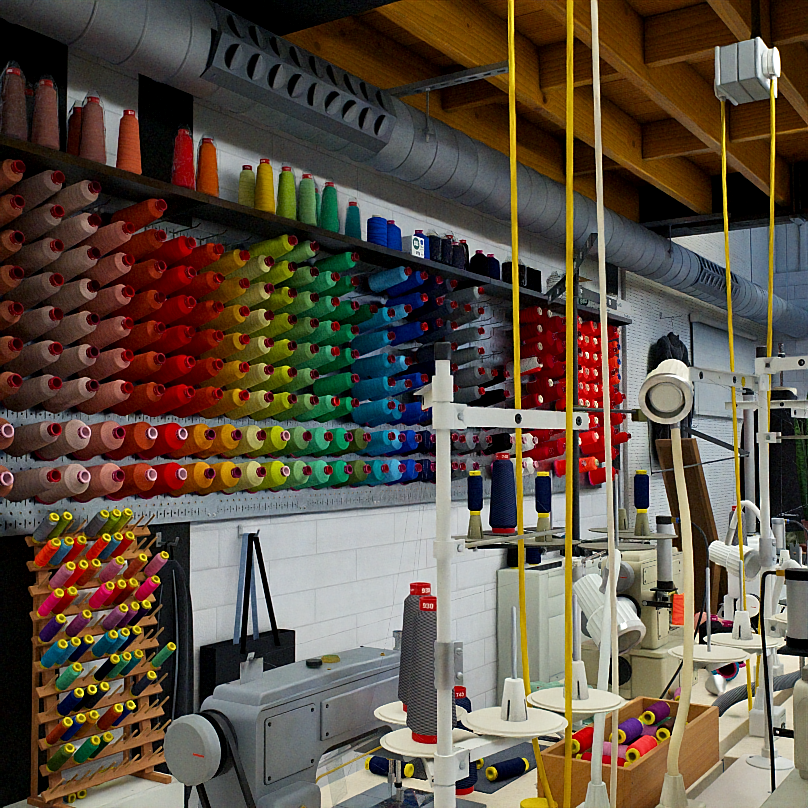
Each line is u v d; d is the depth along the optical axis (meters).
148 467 2.497
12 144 2.135
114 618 2.390
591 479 5.047
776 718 1.963
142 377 2.518
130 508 2.607
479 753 1.119
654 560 2.365
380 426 3.561
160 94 2.762
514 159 1.352
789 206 4.950
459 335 3.862
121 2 2.194
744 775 1.703
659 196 5.315
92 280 2.312
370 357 3.354
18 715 2.338
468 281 3.934
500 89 3.492
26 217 2.257
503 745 1.153
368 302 3.519
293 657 3.051
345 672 1.405
